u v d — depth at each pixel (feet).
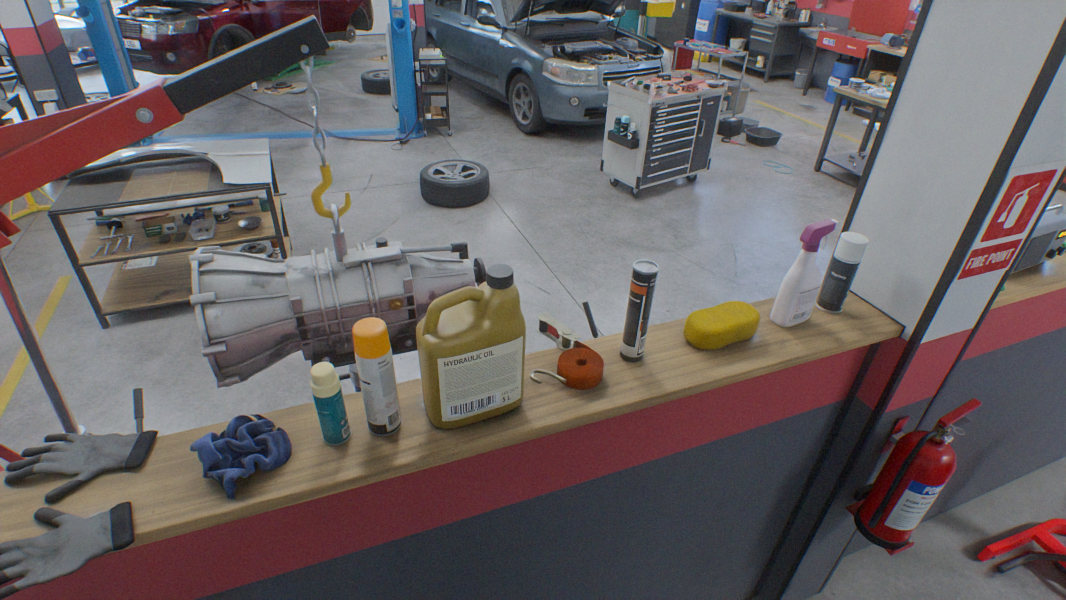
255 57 3.825
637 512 4.919
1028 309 5.617
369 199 16.780
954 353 4.928
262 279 4.602
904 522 5.247
